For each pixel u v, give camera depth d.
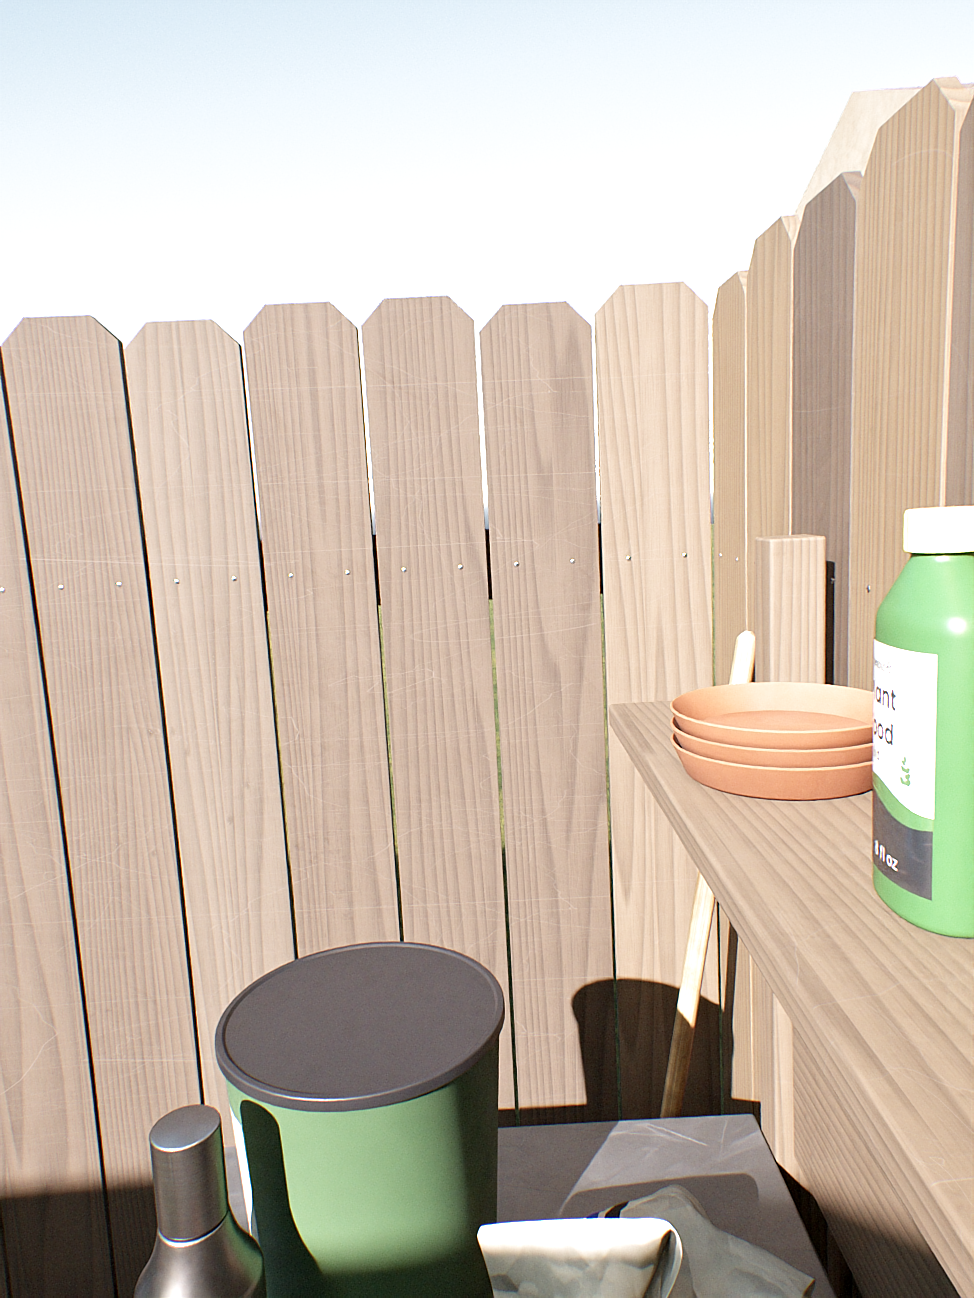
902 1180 0.267
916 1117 0.276
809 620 0.757
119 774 1.211
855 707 0.625
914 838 0.381
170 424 1.144
